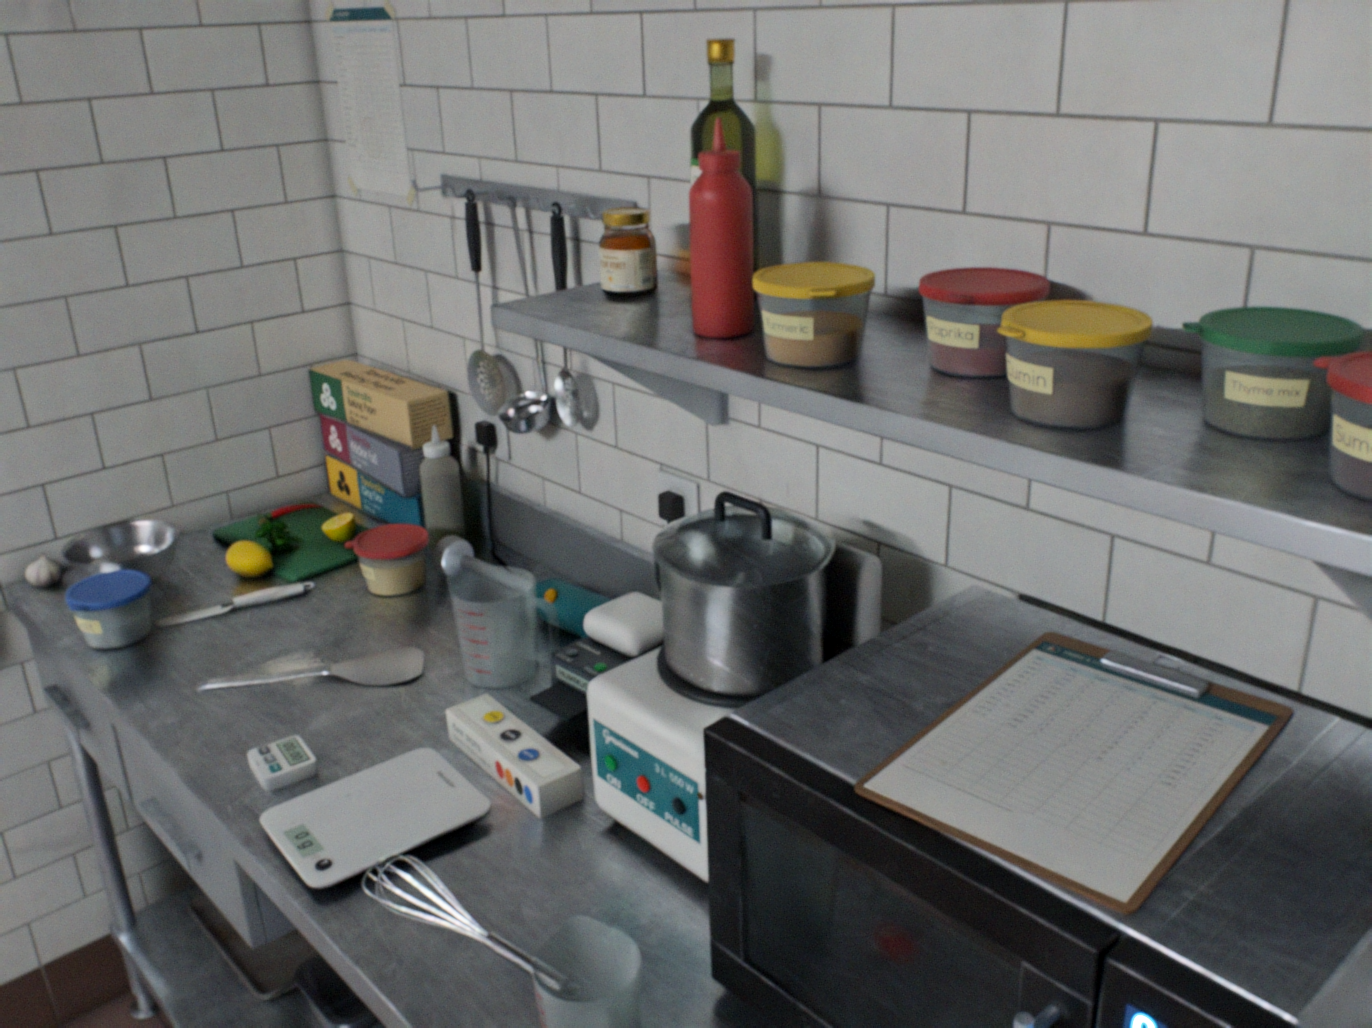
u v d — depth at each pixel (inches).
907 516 56.72
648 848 53.46
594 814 55.84
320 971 77.72
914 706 41.96
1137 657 44.51
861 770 38.60
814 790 37.87
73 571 82.50
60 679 75.50
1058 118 45.61
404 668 68.26
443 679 67.55
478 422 81.35
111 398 82.69
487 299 78.20
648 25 60.41
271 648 71.52
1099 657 44.36
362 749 61.40
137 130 79.41
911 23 49.20
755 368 46.98
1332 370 33.33
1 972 87.93
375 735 62.55
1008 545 52.86
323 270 90.42
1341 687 43.61
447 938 48.70
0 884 86.32
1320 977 29.95
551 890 51.14
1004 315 40.11
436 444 81.21
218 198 83.97
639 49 61.35
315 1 83.89
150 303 82.78
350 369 89.33
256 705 65.66
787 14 53.76
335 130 86.83
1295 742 39.21
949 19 47.87
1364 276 39.29
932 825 35.83
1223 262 42.53
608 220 58.03
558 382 72.28
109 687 67.95
